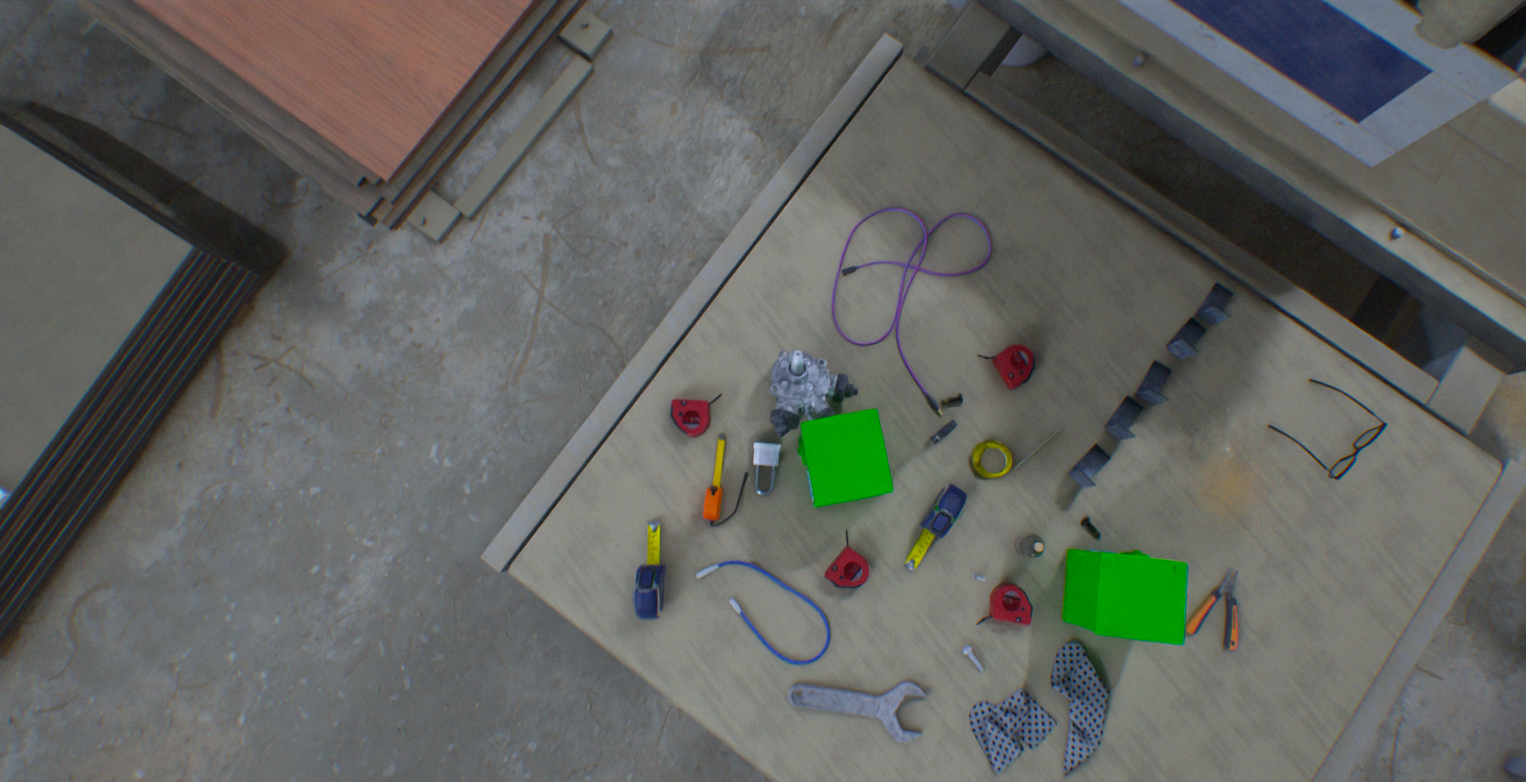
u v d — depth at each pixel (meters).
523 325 2.655
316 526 2.569
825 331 1.733
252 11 2.198
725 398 1.714
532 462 2.594
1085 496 1.684
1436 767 2.460
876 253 1.756
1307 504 1.680
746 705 1.630
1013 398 1.712
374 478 2.589
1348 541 1.670
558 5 2.308
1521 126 1.788
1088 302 1.740
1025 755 1.616
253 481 2.589
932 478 1.690
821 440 1.512
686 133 2.742
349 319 2.659
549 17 2.306
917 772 1.612
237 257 2.689
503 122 2.750
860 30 2.790
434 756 2.475
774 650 1.641
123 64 2.783
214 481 2.590
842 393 1.643
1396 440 1.698
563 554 1.672
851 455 1.508
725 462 1.696
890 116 1.798
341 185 2.206
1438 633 2.514
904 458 1.696
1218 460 1.693
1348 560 1.665
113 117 2.757
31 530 2.299
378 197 2.201
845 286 1.746
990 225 1.763
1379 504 1.680
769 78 2.768
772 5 2.804
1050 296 1.742
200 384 2.632
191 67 2.215
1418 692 2.490
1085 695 1.621
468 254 2.688
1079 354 1.724
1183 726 1.622
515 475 2.589
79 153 2.740
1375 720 1.640
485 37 2.186
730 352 1.728
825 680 1.636
